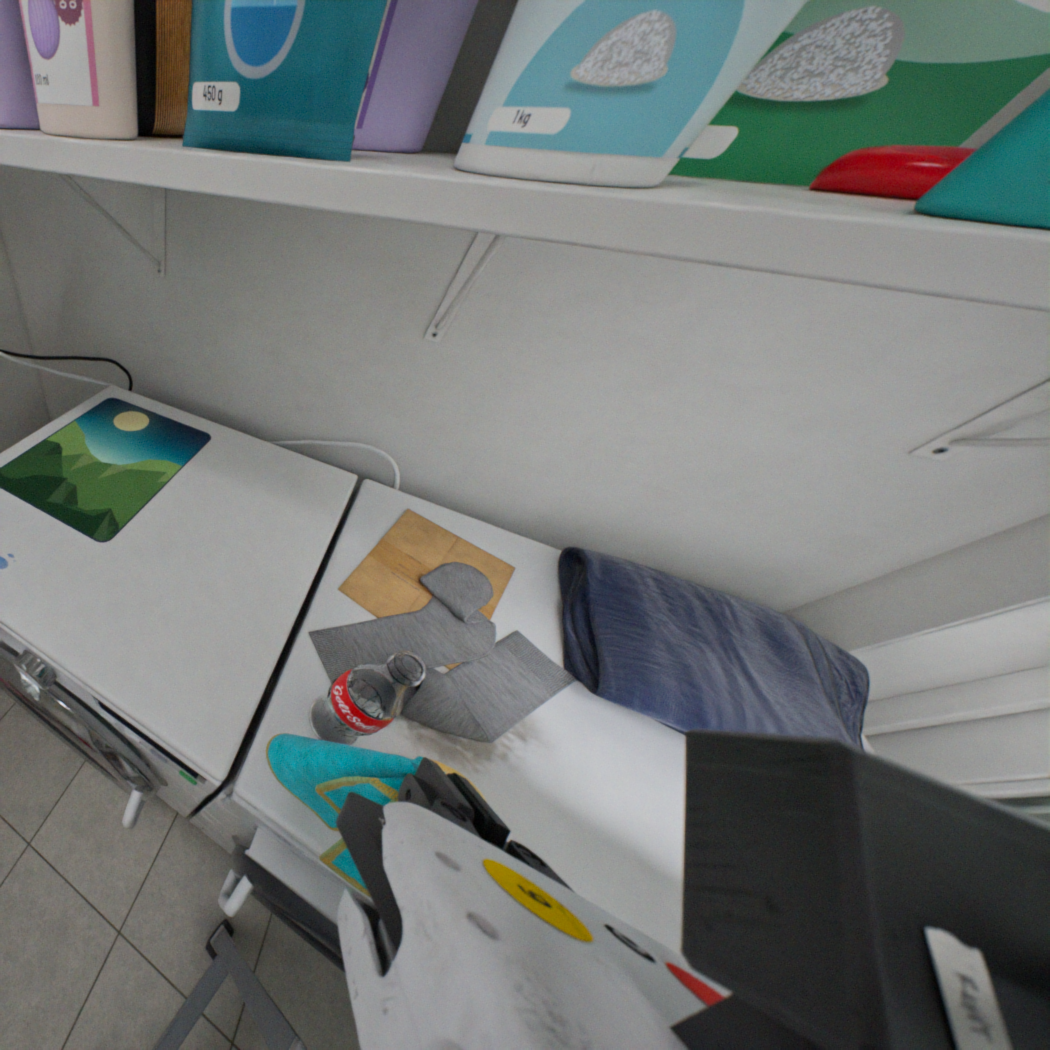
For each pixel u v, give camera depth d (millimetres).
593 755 387
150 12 299
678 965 93
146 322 813
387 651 450
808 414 425
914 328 360
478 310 517
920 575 444
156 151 249
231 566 531
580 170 180
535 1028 61
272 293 642
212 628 465
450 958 74
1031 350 337
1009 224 141
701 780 71
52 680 483
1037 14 205
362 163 229
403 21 308
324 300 608
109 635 453
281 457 710
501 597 515
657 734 404
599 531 607
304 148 233
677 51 151
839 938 50
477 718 404
